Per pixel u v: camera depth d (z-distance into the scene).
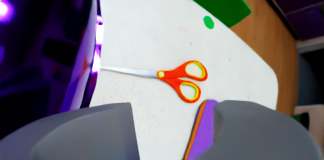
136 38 0.297
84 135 0.060
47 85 0.089
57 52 0.091
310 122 1.567
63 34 0.095
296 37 2.062
